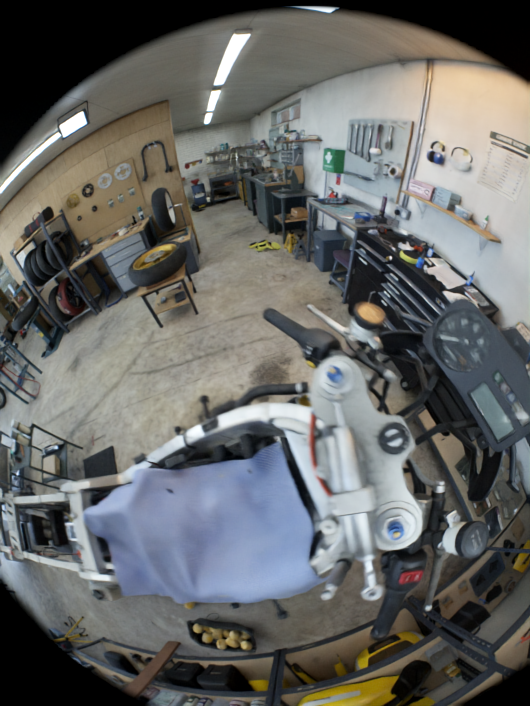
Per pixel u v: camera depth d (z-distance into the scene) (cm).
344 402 28.2
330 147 164.3
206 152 341.1
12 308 197.8
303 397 50.9
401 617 68.2
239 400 47.8
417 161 96.8
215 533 36.0
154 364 173.2
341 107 108.1
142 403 152.2
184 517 34.0
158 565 27.4
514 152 33.4
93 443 127.2
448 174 83.7
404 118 74.6
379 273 138.2
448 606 60.3
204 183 428.6
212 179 393.0
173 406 152.5
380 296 143.3
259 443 46.6
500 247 81.5
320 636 67.6
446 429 31.4
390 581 19.3
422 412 134.2
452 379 27.2
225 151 368.0
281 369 172.8
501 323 102.5
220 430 41.3
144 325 200.9
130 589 23.2
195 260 238.1
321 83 93.0
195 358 177.3
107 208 150.9
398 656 32.2
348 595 86.2
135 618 52.7
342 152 151.5
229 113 210.4
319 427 34.5
